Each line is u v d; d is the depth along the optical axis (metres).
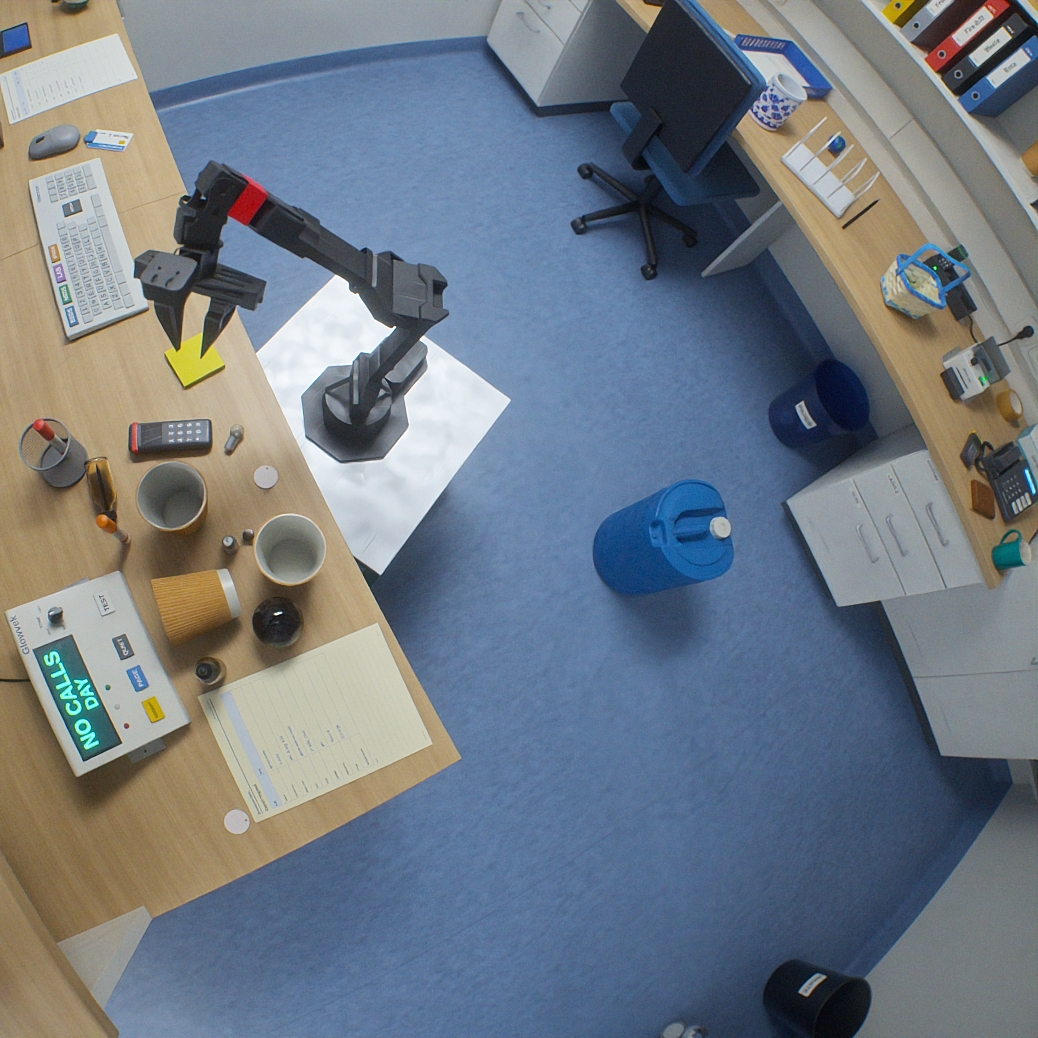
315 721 0.888
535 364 2.026
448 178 2.116
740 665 1.995
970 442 1.512
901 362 1.517
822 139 1.711
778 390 2.342
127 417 0.906
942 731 2.040
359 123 2.069
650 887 1.724
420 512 1.206
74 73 1.001
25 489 0.830
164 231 0.991
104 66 1.026
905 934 1.838
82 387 0.892
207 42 1.675
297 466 0.972
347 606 0.946
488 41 2.242
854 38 1.598
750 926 1.785
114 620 0.800
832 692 2.092
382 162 2.052
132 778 0.788
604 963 1.623
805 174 1.576
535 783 1.706
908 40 1.262
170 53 1.636
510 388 1.977
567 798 1.721
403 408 1.235
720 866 1.806
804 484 2.268
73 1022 0.416
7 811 0.712
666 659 1.918
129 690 0.776
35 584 0.806
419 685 0.949
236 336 0.990
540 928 1.601
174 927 1.323
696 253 2.393
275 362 1.188
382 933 1.479
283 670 0.892
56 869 0.715
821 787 1.988
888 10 1.253
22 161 0.932
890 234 1.684
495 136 2.238
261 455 0.959
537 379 2.014
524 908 1.605
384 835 1.552
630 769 1.798
